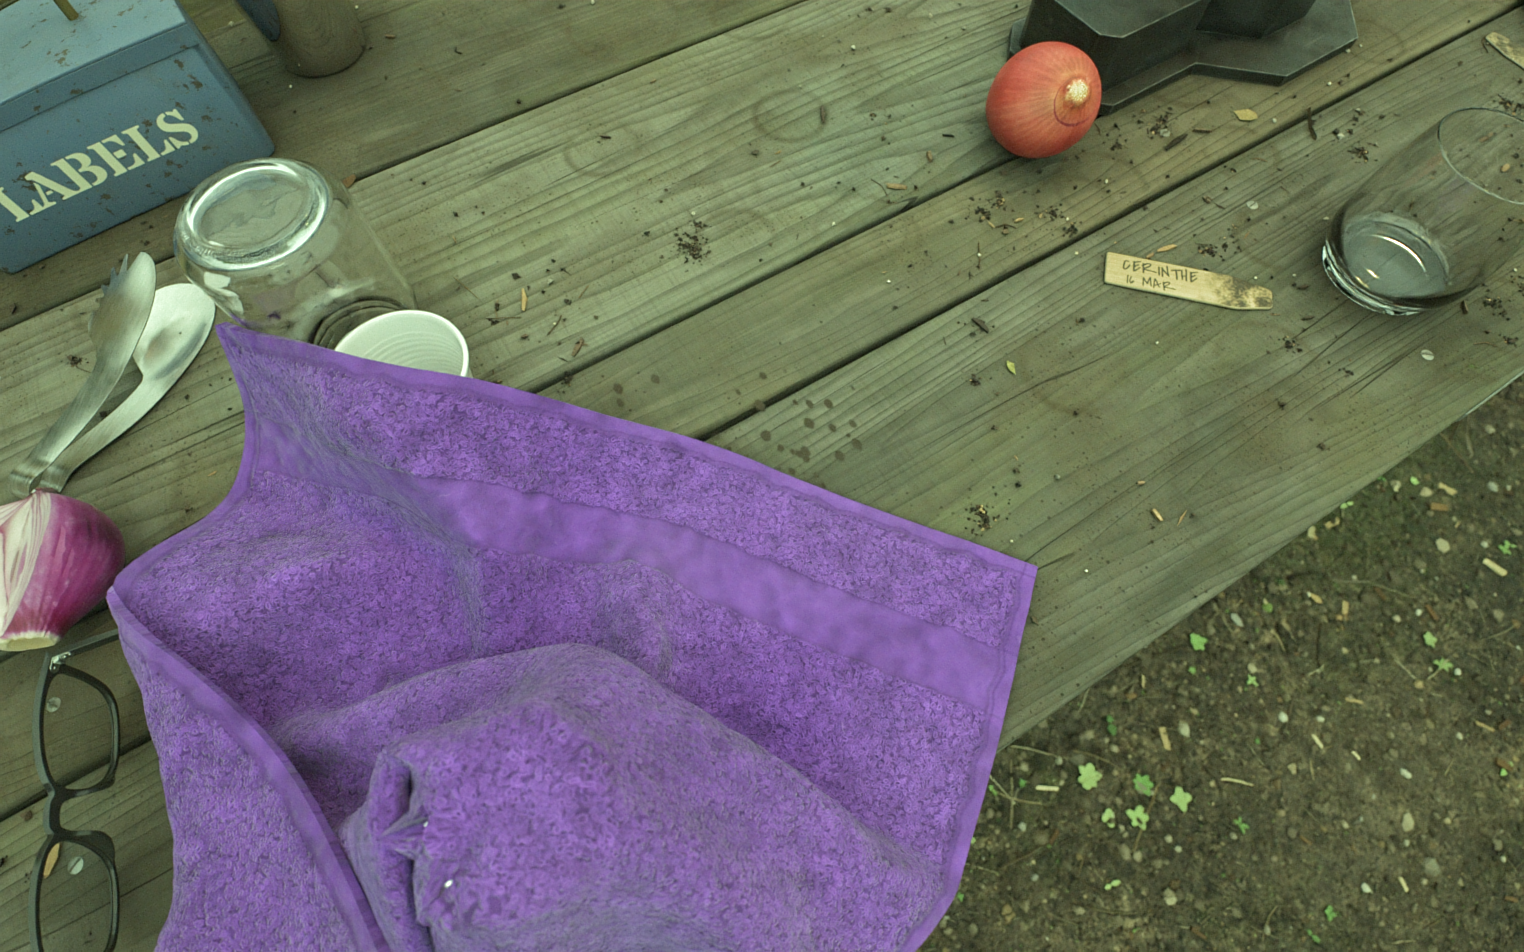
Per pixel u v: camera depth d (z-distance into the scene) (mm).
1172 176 512
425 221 496
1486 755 1099
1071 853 1050
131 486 415
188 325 460
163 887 331
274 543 375
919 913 307
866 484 414
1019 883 1035
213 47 574
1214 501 409
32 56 422
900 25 580
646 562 380
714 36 581
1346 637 1176
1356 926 1007
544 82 554
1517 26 585
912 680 364
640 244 487
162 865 335
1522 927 1002
